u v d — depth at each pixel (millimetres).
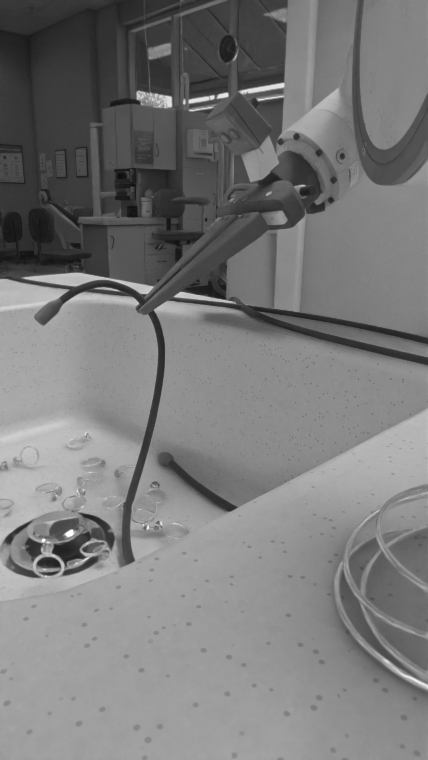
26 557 384
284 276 2816
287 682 122
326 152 458
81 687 120
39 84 8836
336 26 2381
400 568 137
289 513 190
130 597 148
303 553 168
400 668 124
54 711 114
